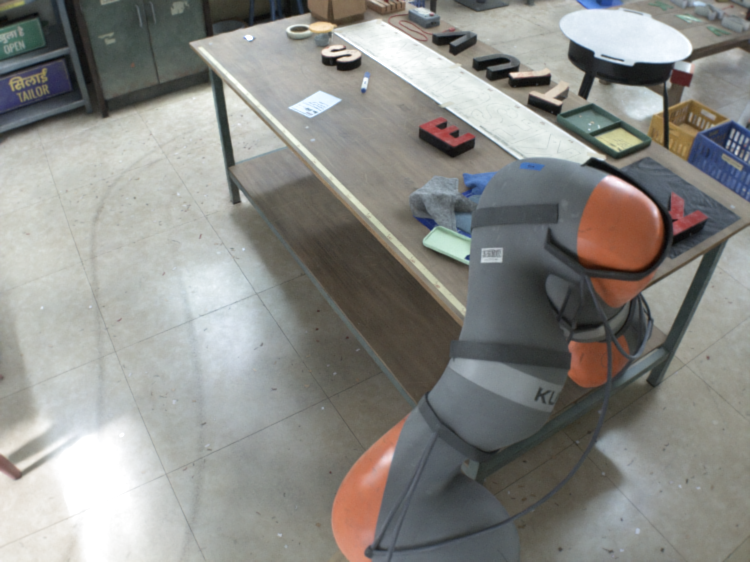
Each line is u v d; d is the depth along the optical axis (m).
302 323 2.458
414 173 1.791
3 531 1.795
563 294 0.826
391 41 2.466
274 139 3.450
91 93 3.942
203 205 3.019
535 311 0.710
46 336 2.405
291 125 1.994
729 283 2.594
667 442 2.032
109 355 2.338
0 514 1.838
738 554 1.718
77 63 3.516
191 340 2.395
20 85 3.544
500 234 0.729
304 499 1.916
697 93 3.914
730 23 3.499
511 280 0.718
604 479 1.942
